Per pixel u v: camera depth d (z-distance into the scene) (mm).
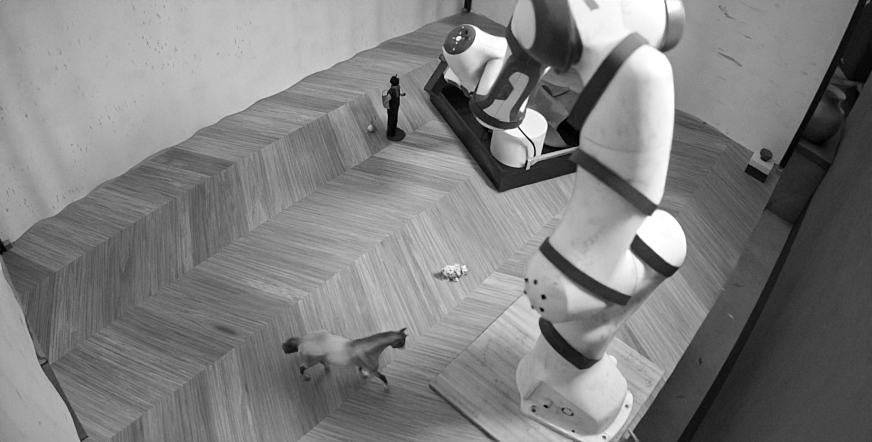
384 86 1632
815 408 668
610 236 634
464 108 1560
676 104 1650
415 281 1128
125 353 959
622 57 548
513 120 974
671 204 1334
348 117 1513
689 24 1474
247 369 962
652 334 1057
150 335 993
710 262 1201
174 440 850
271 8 1399
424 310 1079
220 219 1220
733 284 2309
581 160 620
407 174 1357
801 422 689
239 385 938
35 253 1110
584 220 649
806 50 1251
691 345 2078
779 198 2605
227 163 1357
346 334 1031
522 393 935
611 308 766
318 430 891
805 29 1224
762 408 974
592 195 633
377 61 1737
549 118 1518
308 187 1308
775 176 1452
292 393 936
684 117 1626
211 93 1411
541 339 867
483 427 899
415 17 1867
